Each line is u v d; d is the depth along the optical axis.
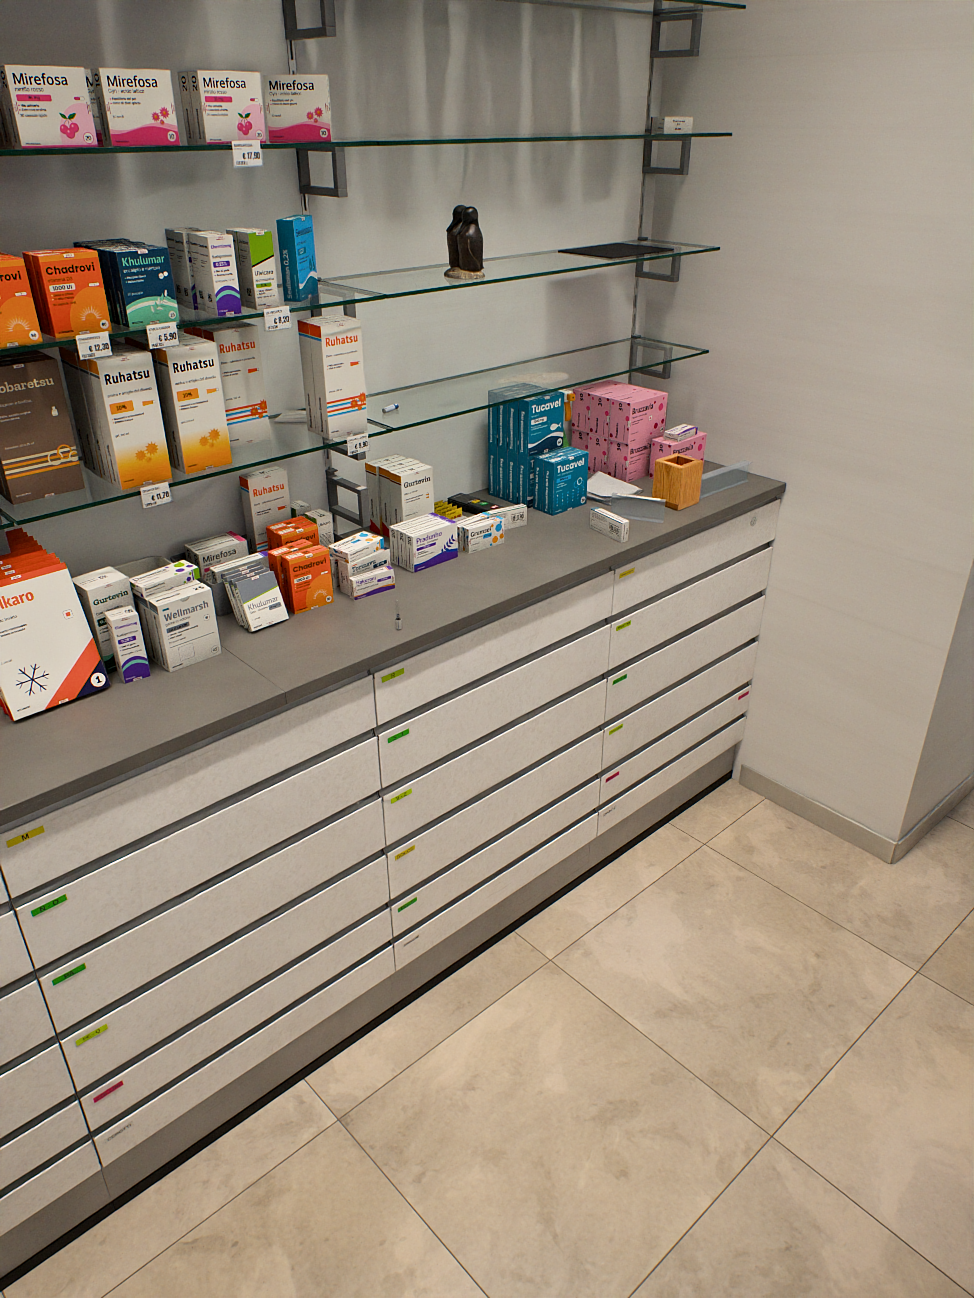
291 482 1.949
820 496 2.304
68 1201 1.635
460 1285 1.608
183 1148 1.785
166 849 1.477
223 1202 1.733
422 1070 1.971
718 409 2.436
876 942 2.270
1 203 1.424
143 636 1.603
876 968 2.201
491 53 1.902
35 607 1.445
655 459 2.355
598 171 2.210
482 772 1.958
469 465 2.271
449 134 1.904
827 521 2.313
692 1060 1.989
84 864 1.404
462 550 1.999
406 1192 1.747
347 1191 1.749
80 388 1.471
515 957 2.234
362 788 1.729
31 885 1.339
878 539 2.230
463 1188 1.753
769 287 2.220
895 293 2.013
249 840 1.588
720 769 2.767
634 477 2.374
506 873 2.157
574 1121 1.869
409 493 1.977
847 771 2.518
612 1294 1.595
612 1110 1.890
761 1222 1.698
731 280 2.286
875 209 1.986
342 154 1.631
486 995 2.138
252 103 1.410
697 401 2.476
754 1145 1.825
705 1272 1.625
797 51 1.995
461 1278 1.618
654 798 2.555
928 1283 1.608
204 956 1.630
